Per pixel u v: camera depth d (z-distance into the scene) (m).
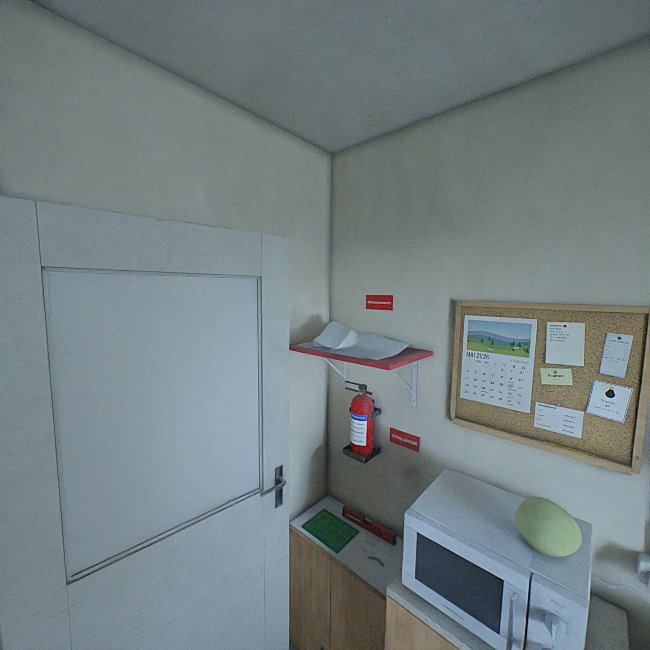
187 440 1.082
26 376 0.780
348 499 1.724
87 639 0.916
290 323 1.517
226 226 1.226
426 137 1.298
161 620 1.056
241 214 1.271
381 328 1.507
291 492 1.613
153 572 1.025
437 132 1.267
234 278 1.148
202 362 1.094
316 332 1.661
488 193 1.158
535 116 1.048
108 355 0.907
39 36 0.798
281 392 1.313
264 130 1.322
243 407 1.218
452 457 1.316
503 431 1.156
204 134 1.133
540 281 1.069
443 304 1.298
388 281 1.464
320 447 1.759
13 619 0.802
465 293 1.237
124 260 0.899
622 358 0.936
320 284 1.655
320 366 1.706
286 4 0.781
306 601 1.508
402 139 1.370
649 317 0.889
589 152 0.963
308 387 1.647
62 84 0.837
